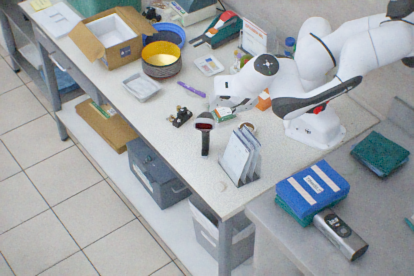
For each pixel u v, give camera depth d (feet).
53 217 10.210
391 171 6.919
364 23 6.449
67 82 11.522
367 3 6.992
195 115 7.731
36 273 9.513
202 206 8.730
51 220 10.170
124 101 7.908
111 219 10.175
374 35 5.826
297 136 7.436
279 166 7.167
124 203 10.399
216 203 6.820
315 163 6.677
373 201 6.657
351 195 6.713
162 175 9.051
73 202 10.413
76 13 9.164
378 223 6.466
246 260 8.781
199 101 7.898
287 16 8.262
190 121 7.662
